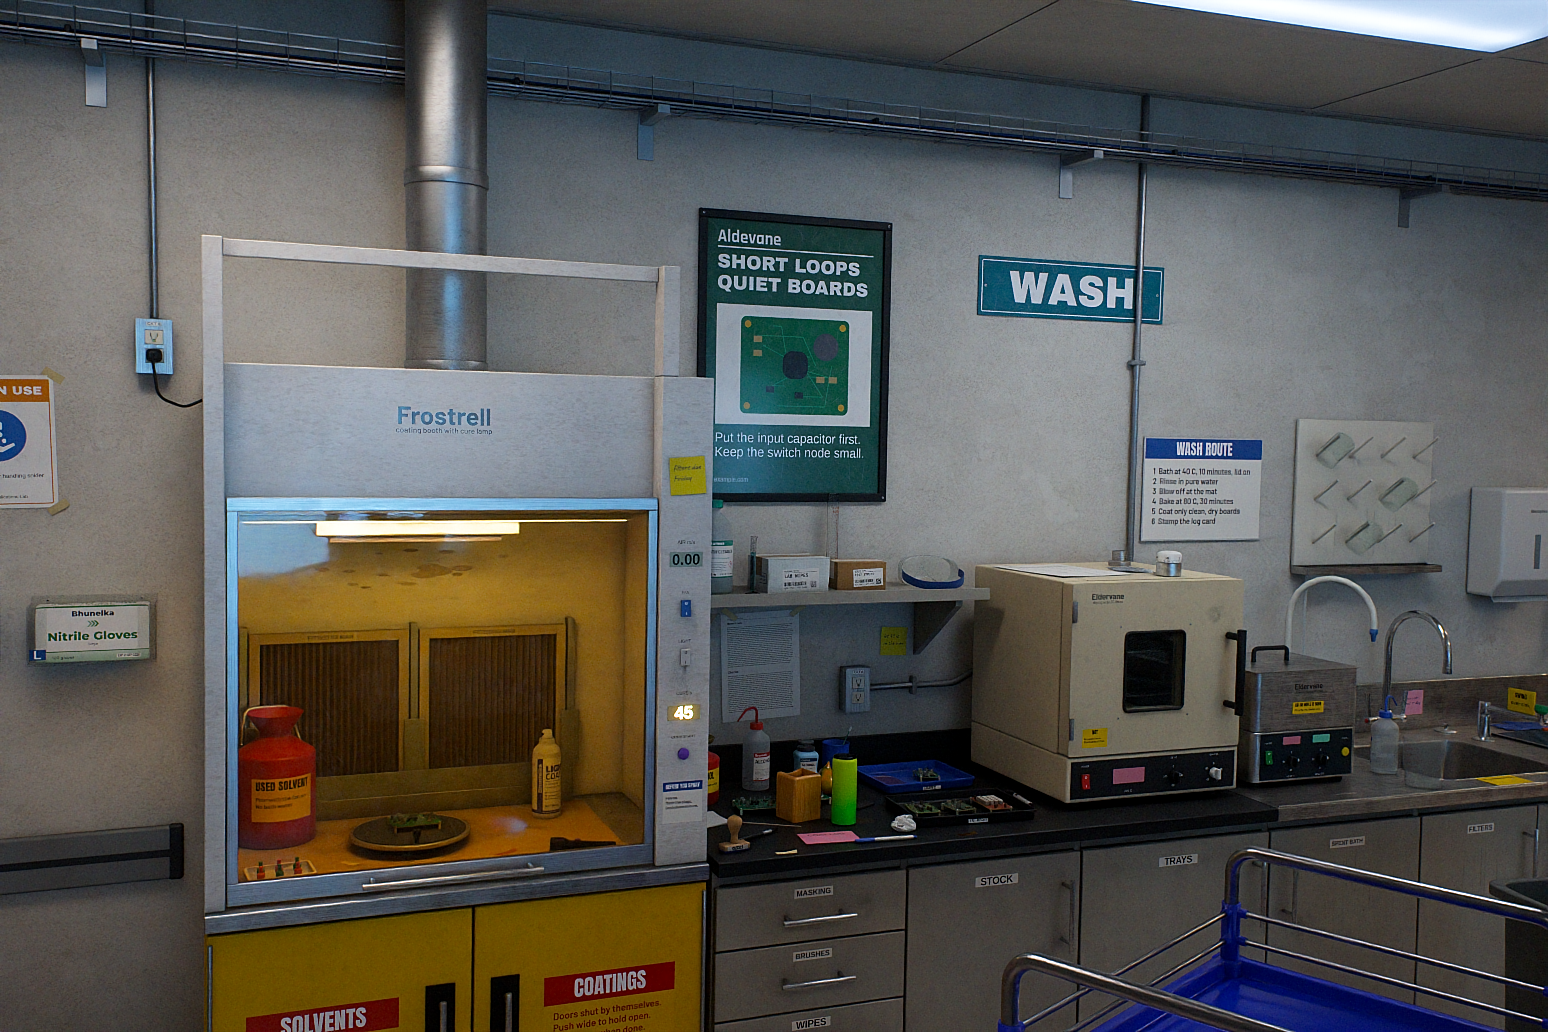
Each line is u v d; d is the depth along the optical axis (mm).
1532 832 3772
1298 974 2426
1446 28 3281
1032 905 3214
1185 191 4012
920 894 3105
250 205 3112
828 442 3651
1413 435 4353
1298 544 4218
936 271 3740
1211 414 4095
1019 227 3823
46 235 2973
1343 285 4240
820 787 3245
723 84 3344
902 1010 3107
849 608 3708
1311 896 3511
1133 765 3406
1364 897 3574
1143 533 4025
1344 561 4286
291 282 3153
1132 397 3991
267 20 3103
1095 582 3348
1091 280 3912
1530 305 4517
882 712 3763
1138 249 3950
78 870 3051
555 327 3376
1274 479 4192
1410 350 4350
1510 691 4192
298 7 3124
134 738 3095
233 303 3112
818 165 3598
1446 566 4459
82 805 3066
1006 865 3182
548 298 3365
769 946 2986
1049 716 3406
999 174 3791
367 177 3198
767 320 3568
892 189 3678
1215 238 4060
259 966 2585
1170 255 4008
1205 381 4079
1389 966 3618
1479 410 4468
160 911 3137
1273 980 2443
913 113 3686
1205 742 3479
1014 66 3664
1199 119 4014
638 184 3428
